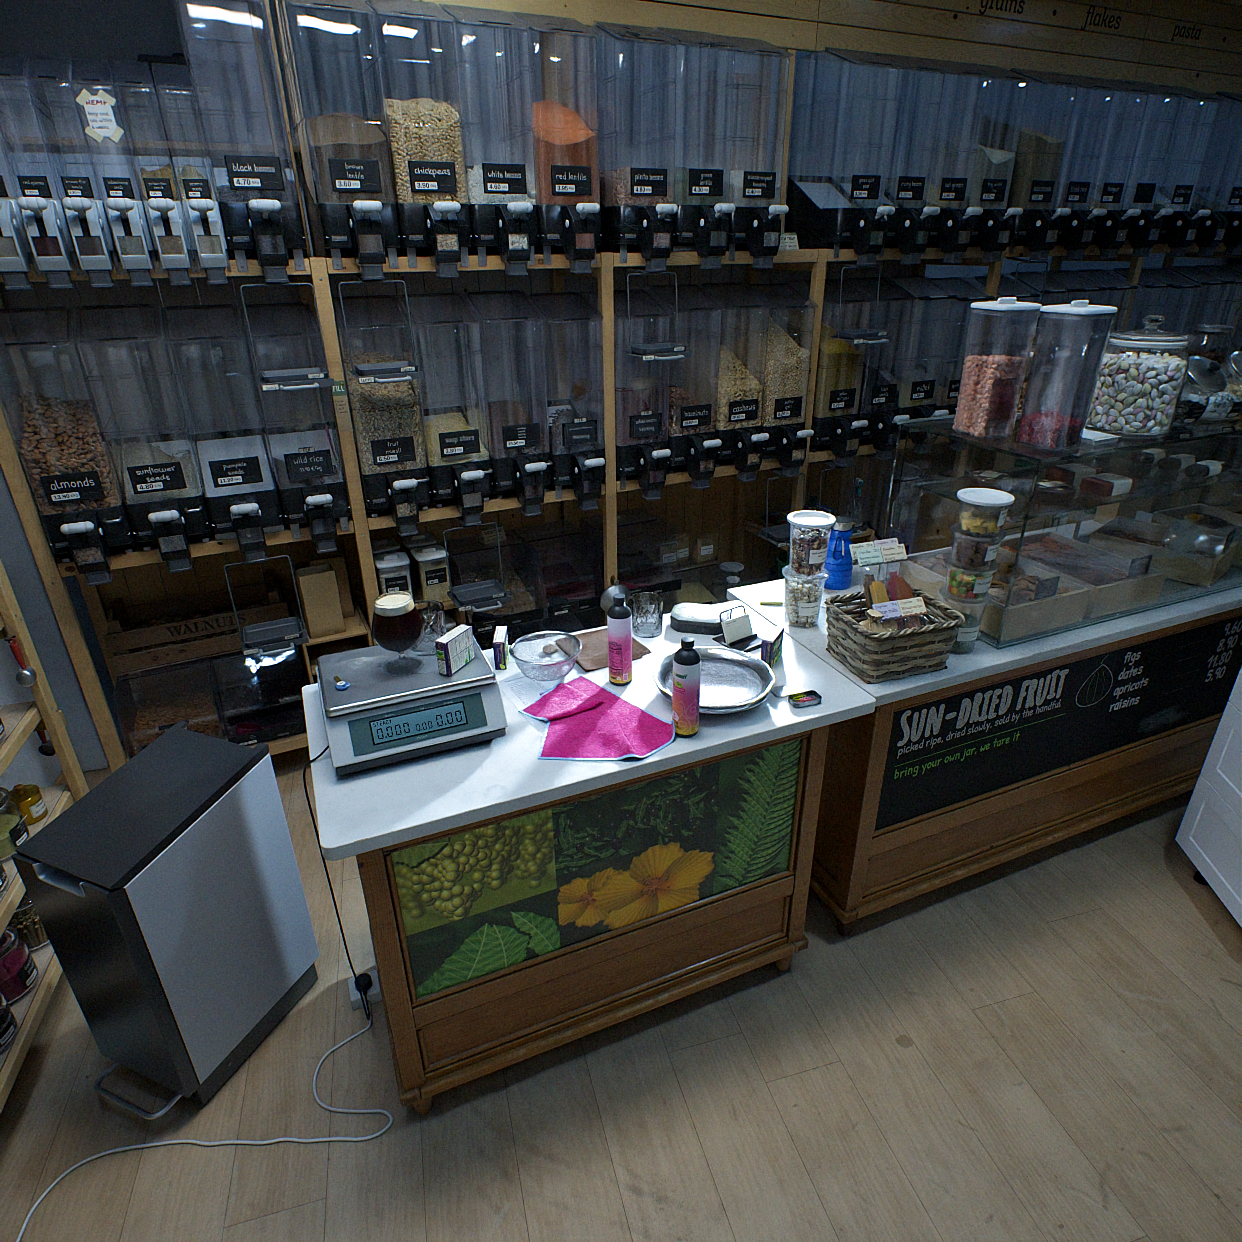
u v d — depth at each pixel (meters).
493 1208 1.552
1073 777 2.263
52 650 2.649
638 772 1.491
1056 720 2.133
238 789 1.667
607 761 1.494
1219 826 2.126
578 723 1.607
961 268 4.639
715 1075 1.794
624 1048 1.856
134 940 1.489
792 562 1.951
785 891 1.894
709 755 1.548
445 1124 1.700
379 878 1.399
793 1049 1.850
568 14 2.492
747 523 3.775
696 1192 1.574
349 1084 1.784
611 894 1.676
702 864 1.754
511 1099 1.749
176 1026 1.615
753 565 3.969
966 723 1.977
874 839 1.997
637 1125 1.694
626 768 1.476
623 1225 1.522
